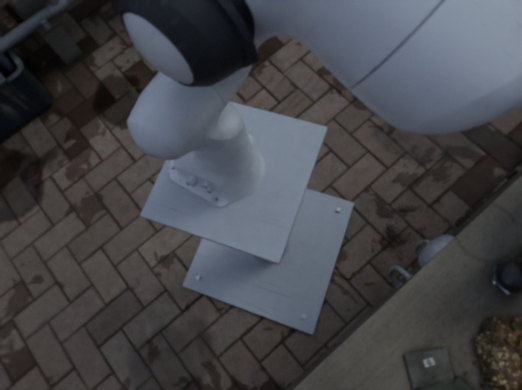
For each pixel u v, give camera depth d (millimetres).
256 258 1606
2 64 1801
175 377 1537
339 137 1787
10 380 1604
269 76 1932
